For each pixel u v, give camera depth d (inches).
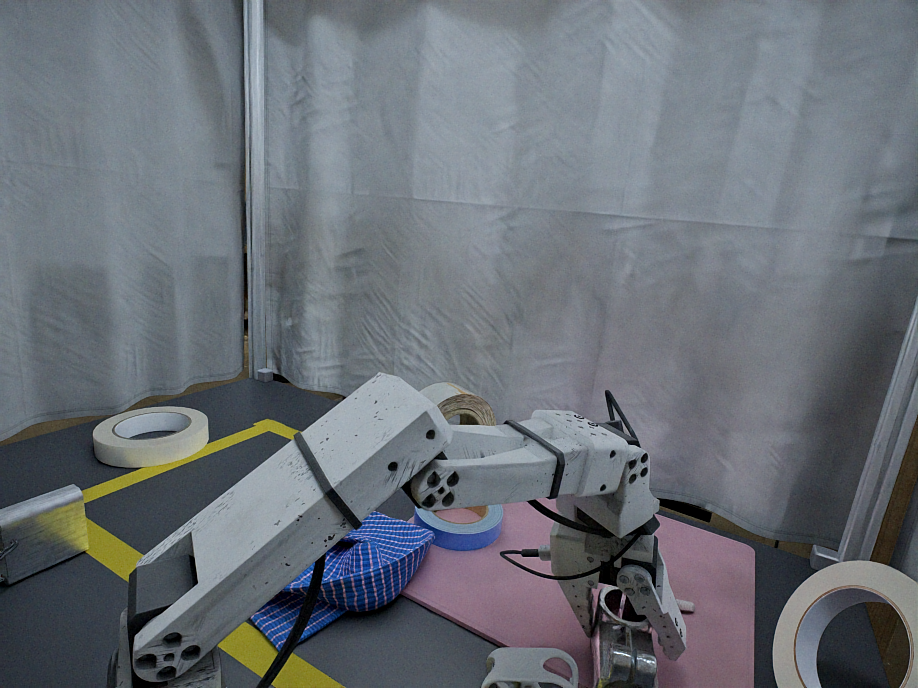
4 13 21.23
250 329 33.39
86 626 14.20
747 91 19.10
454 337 27.91
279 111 30.88
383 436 8.35
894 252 17.91
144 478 21.52
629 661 12.15
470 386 28.12
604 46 20.98
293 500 8.07
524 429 11.46
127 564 16.62
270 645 14.11
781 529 21.06
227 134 30.10
